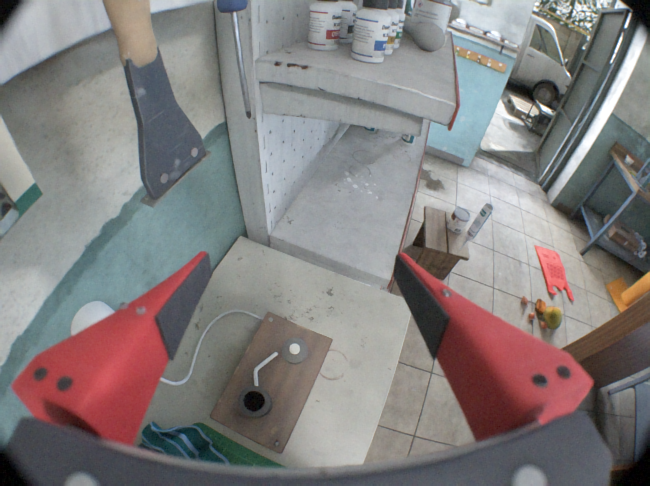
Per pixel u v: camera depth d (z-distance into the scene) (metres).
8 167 0.072
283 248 0.623
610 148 1.515
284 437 0.330
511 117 3.585
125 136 0.238
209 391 0.378
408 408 1.118
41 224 0.171
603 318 1.421
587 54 1.669
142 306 0.072
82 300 0.240
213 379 0.391
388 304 0.503
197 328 0.443
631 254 1.596
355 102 0.315
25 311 0.164
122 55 0.115
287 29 0.380
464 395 0.063
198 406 0.360
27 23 0.073
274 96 0.349
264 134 0.412
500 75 1.667
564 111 2.199
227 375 0.399
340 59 0.320
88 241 0.234
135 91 0.133
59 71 0.136
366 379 0.413
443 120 0.277
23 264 0.158
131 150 0.254
